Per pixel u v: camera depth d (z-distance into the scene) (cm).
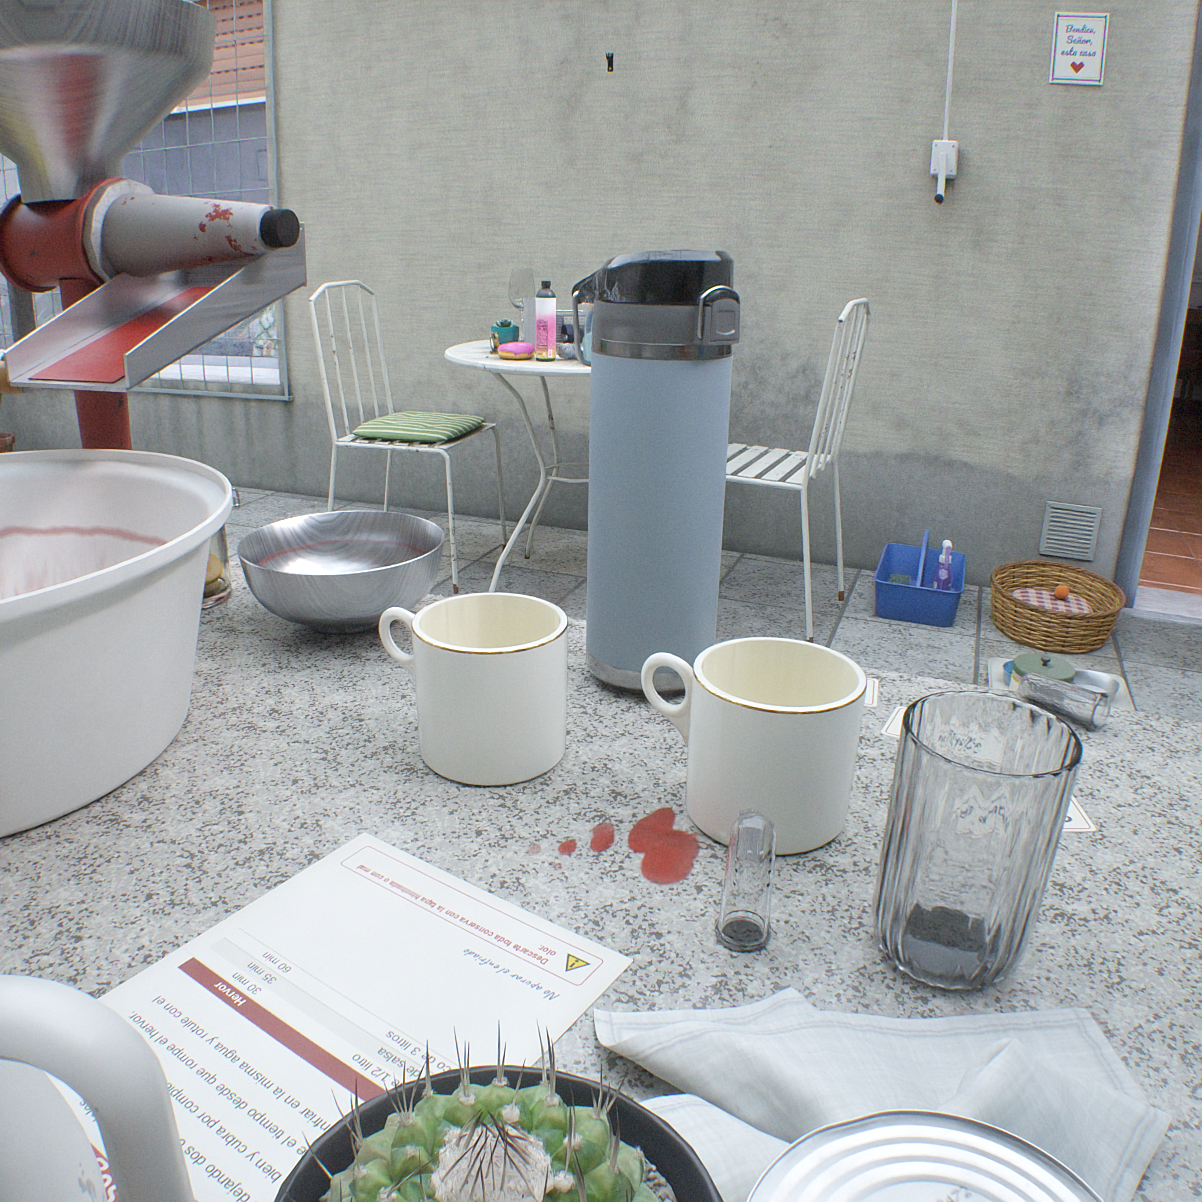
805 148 288.0
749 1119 29.4
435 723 49.1
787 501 327.7
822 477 320.4
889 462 310.2
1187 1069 31.2
